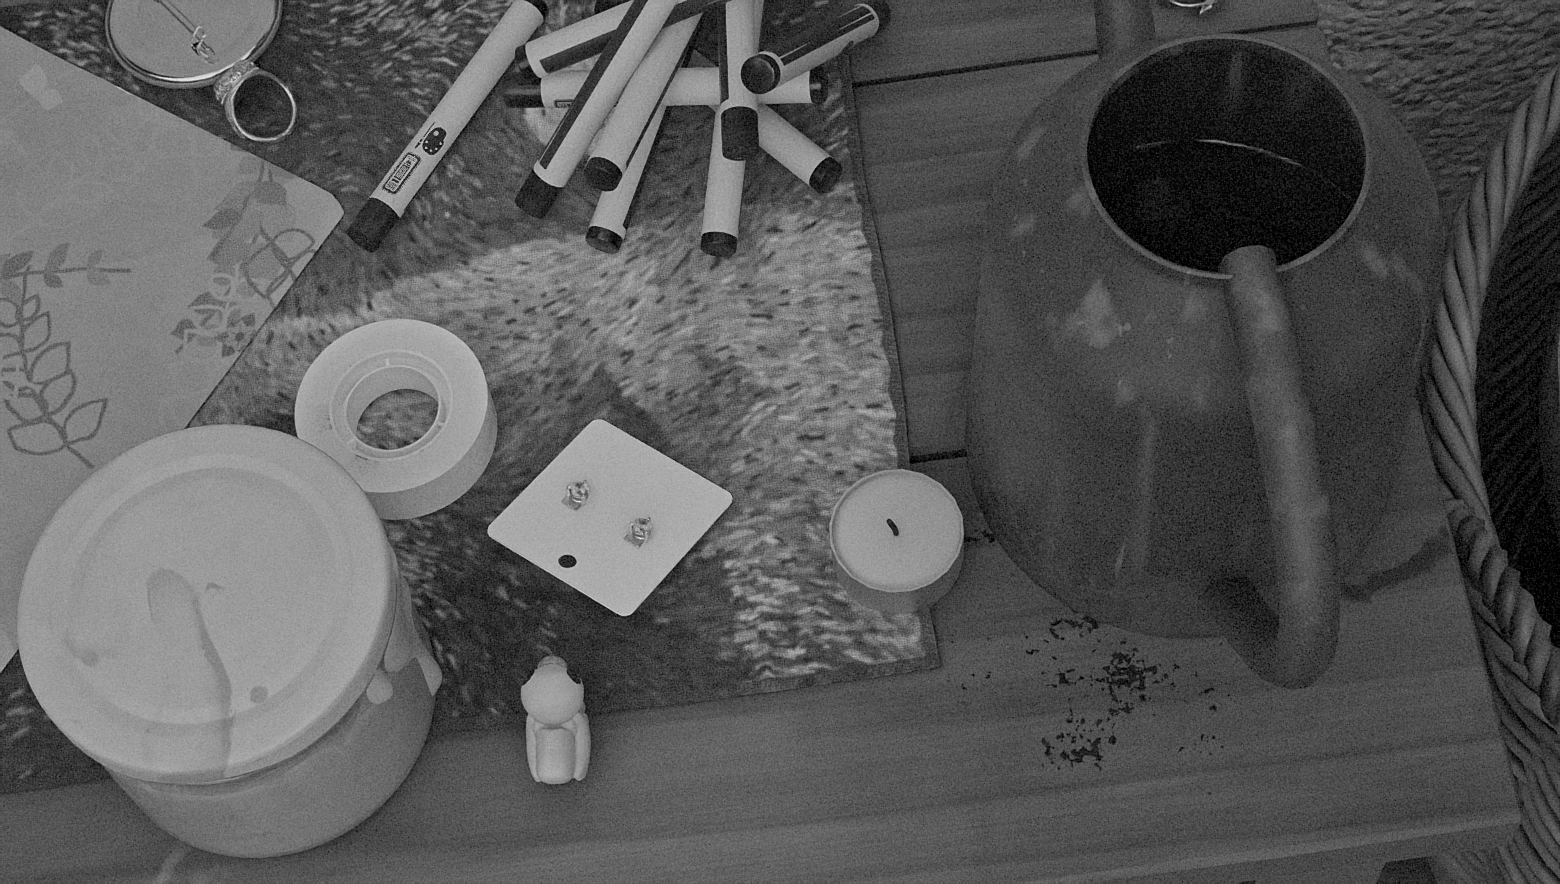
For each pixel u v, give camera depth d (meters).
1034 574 0.723
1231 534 0.663
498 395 0.763
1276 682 0.609
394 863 0.702
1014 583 0.728
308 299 0.782
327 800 0.679
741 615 0.727
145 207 0.799
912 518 0.722
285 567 0.655
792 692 0.717
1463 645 0.712
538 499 0.734
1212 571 0.681
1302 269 0.600
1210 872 0.695
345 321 0.778
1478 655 0.711
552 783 0.692
